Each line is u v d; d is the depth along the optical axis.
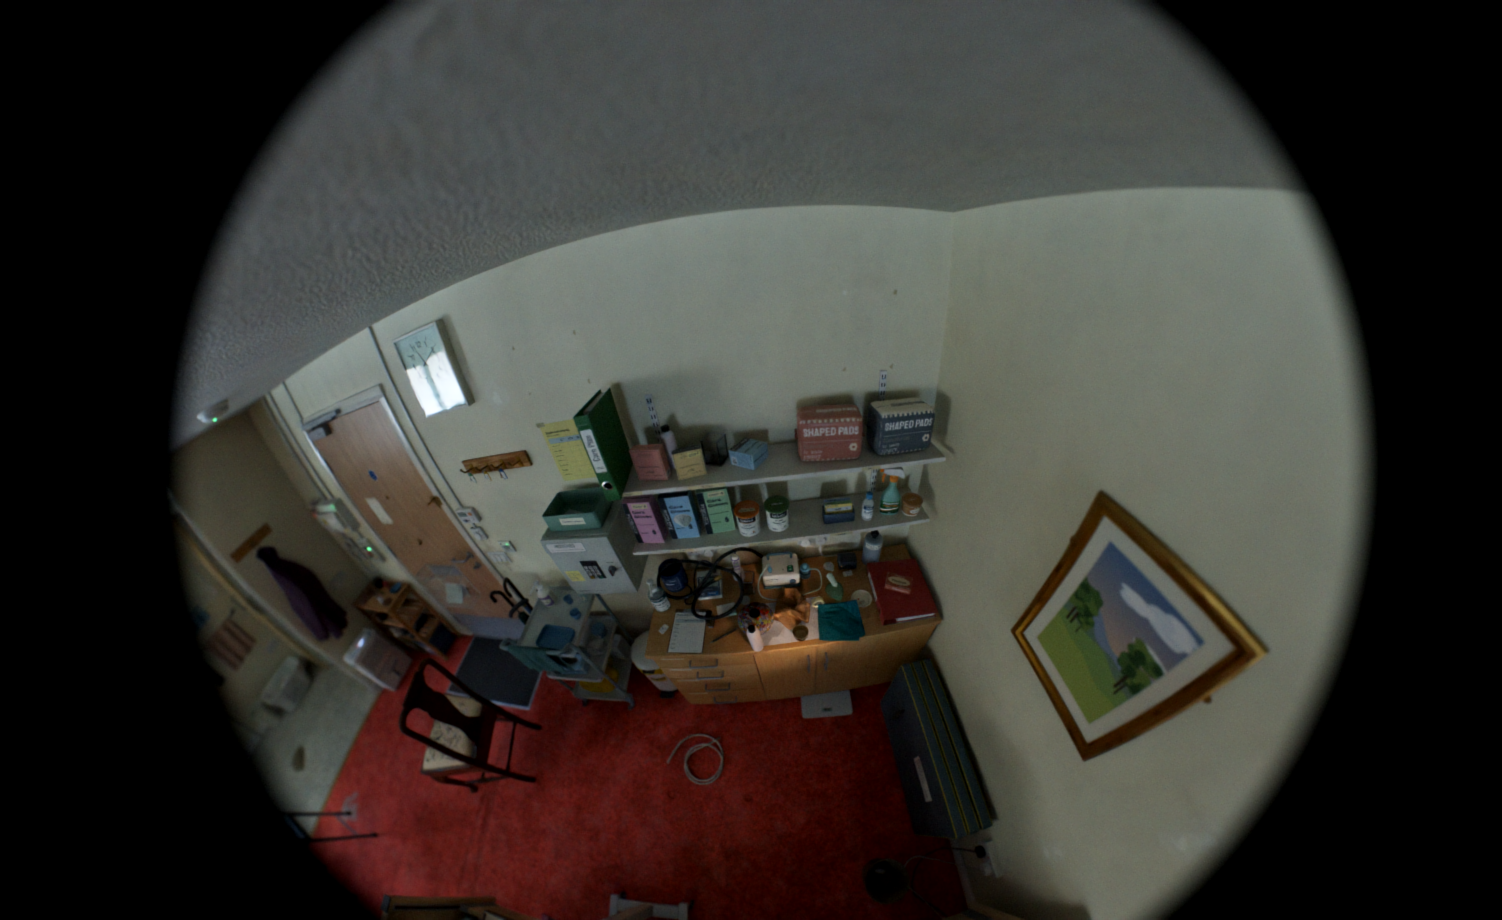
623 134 0.268
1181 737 0.255
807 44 0.151
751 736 1.548
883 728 1.511
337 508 1.179
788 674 1.415
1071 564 0.589
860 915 0.729
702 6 0.104
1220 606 0.245
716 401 1.157
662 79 0.180
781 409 1.194
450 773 0.913
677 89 0.201
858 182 0.578
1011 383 0.772
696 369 1.087
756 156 0.410
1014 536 0.816
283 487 1.022
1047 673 0.634
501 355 0.969
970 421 0.997
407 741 1.200
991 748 0.828
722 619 1.354
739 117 0.275
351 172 0.115
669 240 0.851
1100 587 0.506
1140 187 0.280
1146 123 0.135
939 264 0.932
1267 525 0.192
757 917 0.756
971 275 0.841
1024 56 0.121
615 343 1.008
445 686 1.624
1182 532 0.335
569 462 1.239
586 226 0.672
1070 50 0.096
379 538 1.400
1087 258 0.448
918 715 1.099
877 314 1.023
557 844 0.957
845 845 1.020
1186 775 0.216
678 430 1.207
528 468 1.238
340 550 1.429
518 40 0.089
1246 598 0.211
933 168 0.447
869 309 1.013
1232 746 0.162
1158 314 0.337
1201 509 0.301
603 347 1.010
